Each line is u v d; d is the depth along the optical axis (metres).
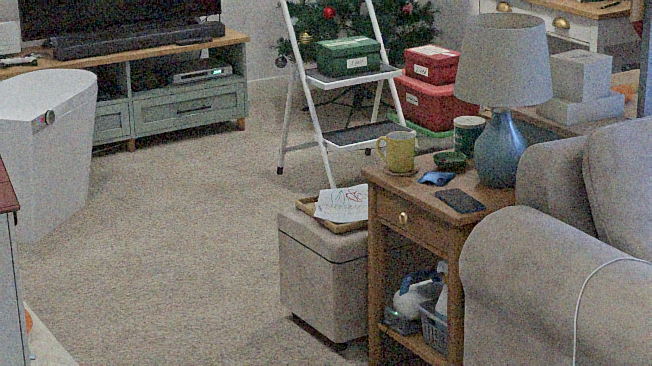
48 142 4.479
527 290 2.745
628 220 2.867
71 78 4.853
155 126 5.483
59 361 1.992
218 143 5.577
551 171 2.934
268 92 6.262
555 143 3.002
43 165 4.471
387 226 3.635
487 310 2.936
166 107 5.493
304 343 3.732
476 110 5.094
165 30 5.455
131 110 5.398
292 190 4.986
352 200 3.763
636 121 2.926
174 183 5.089
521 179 3.026
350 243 3.548
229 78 5.644
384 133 4.916
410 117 5.186
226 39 5.528
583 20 4.670
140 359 3.655
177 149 5.507
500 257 2.832
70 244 4.495
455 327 3.151
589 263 2.666
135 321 3.893
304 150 5.462
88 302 4.030
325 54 4.871
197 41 5.453
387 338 3.753
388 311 3.467
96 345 3.744
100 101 5.325
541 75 3.073
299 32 5.776
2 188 1.586
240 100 5.674
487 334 2.956
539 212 2.927
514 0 5.001
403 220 3.214
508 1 5.036
